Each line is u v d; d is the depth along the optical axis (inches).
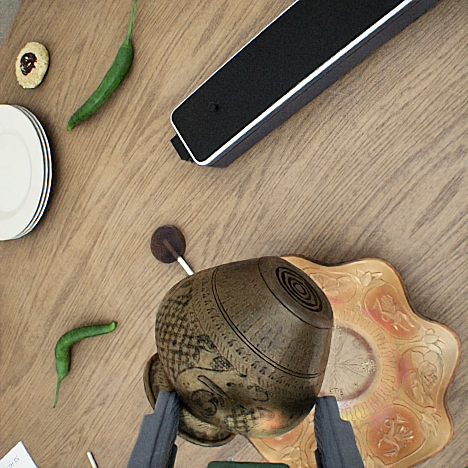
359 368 15.01
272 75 13.92
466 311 13.63
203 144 15.22
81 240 20.75
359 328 14.86
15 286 23.35
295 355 8.58
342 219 15.25
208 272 10.02
